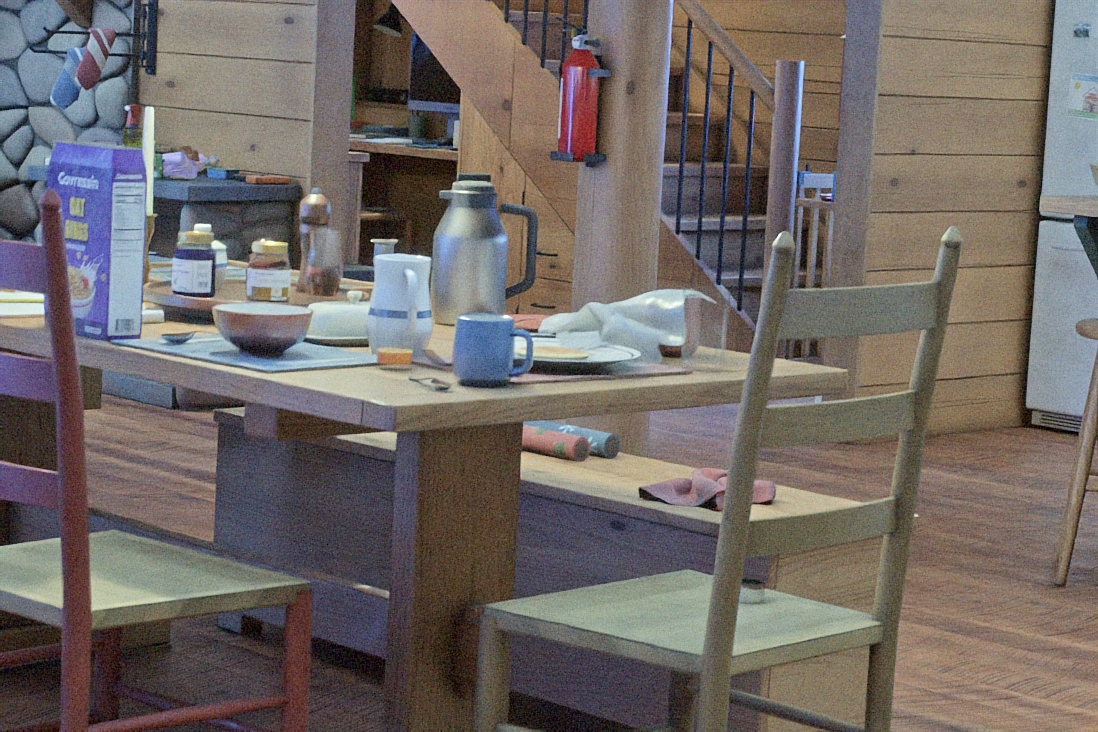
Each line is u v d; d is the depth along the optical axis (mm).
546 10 10574
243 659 5343
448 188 11961
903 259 8722
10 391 3616
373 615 4353
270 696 3872
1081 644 5889
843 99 8592
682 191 10663
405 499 4149
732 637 3538
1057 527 7337
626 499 4749
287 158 8817
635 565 4724
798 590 4565
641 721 4732
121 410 8538
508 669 4186
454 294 4568
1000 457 8552
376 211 11575
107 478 7297
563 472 5002
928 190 8769
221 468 5554
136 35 9255
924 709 5235
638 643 3623
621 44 7683
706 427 8860
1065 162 9075
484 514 4233
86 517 3592
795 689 4593
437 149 11097
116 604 3666
